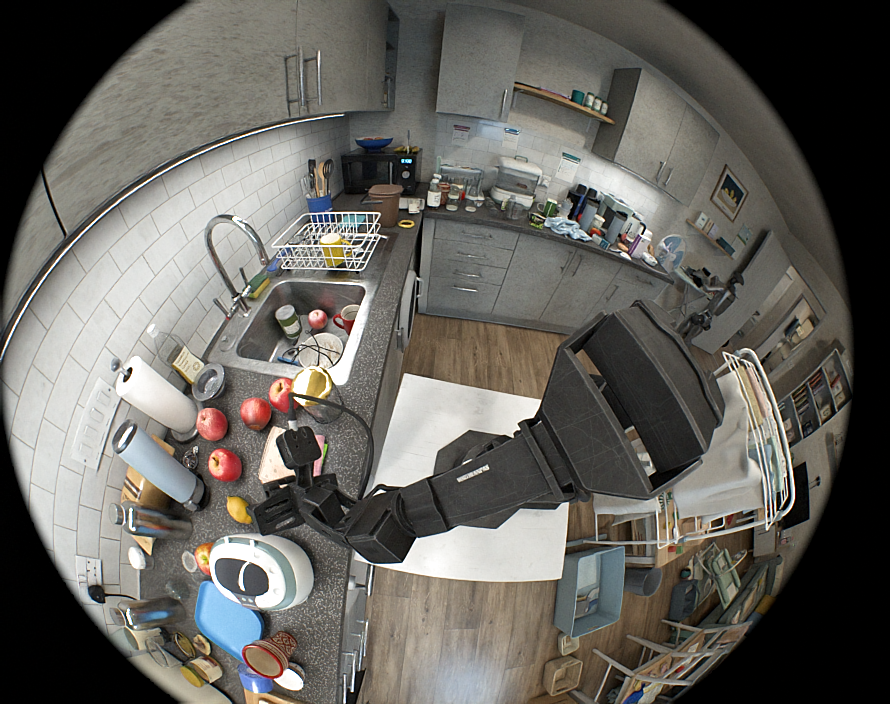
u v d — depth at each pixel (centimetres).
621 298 148.9
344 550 36.0
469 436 50.1
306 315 91.5
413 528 16.6
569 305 164.3
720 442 32.7
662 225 135.1
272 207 78.6
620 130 75.3
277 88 25.7
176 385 47.3
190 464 39.3
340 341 76.3
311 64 29.2
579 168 123.3
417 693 44.4
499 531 39.3
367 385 57.6
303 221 105.9
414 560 35.5
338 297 83.6
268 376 56.3
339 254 79.0
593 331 11.9
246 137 48.4
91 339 18.6
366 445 49.2
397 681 50.2
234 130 22.9
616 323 10.3
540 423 12.9
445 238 134.9
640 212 133.9
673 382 7.9
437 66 81.7
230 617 20.3
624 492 8.5
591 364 181.4
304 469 26.0
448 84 76.4
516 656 60.2
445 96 82.5
